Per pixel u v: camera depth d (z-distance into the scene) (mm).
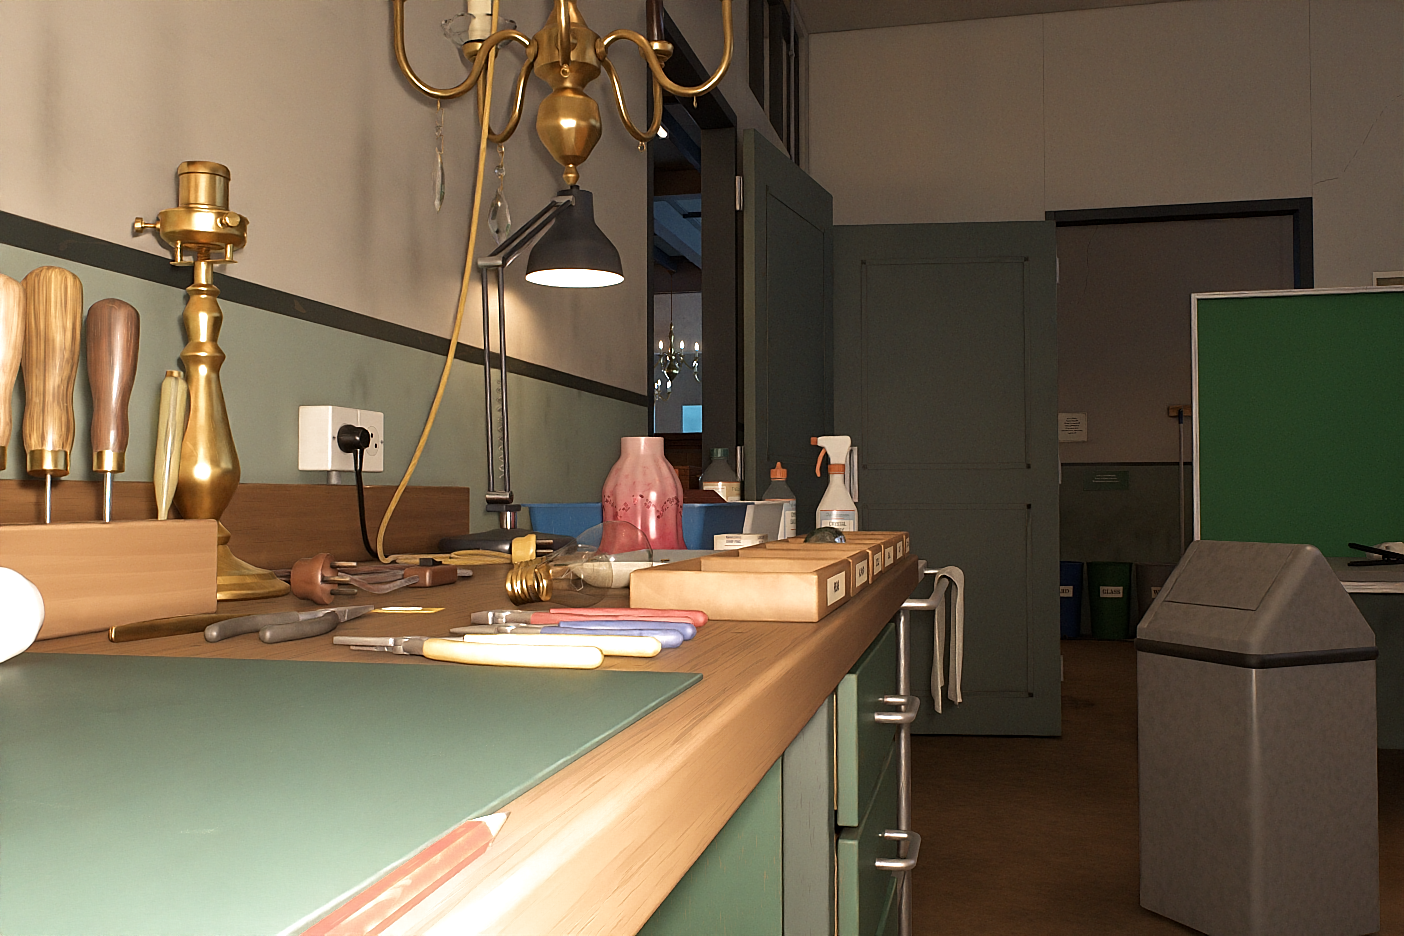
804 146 5061
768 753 514
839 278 4934
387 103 1540
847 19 5015
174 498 929
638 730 399
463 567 1315
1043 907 2843
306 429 1331
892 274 4915
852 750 1085
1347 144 4686
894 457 4895
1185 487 8266
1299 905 2547
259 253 1267
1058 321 8482
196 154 1168
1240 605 2620
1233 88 4784
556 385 2129
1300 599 2571
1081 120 4910
